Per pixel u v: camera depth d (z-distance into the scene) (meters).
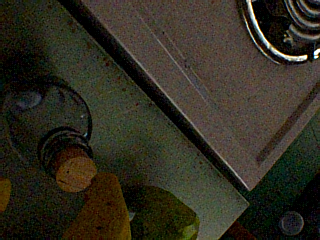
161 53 0.221
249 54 0.275
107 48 0.259
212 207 0.351
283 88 0.320
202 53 0.247
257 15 0.347
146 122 0.255
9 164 0.208
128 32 0.202
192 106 0.256
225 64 0.265
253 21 0.256
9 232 0.228
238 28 0.256
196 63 0.248
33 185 0.224
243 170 0.329
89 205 0.087
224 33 0.251
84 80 0.214
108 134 0.241
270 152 0.344
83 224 0.080
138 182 0.277
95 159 0.244
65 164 0.112
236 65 0.272
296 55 0.306
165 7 0.215
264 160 0.344
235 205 0.375
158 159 0.278
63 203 0.244
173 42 0.229
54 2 0.182
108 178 0.102
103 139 0.240
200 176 0.317
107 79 0.222
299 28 0.321
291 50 0.313
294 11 0.262
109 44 0.232
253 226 2.376
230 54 0.263
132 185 0.275
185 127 0.305
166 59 0.225
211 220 0.361
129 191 0.276
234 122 0.300
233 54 0.265
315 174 2.611
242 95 0.291
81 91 0.216
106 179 0.102
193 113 0.259
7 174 0.210
